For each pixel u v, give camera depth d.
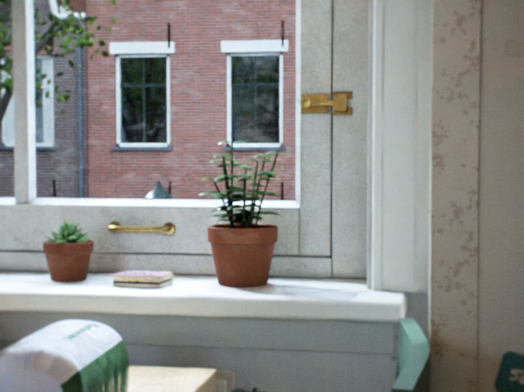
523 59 1.192
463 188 1.208
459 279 1.214
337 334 1.651
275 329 1.669
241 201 1.718
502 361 1.211
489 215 1.207
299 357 1.680
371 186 1.646
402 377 0.959
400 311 1.528
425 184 1.609
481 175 1.207
